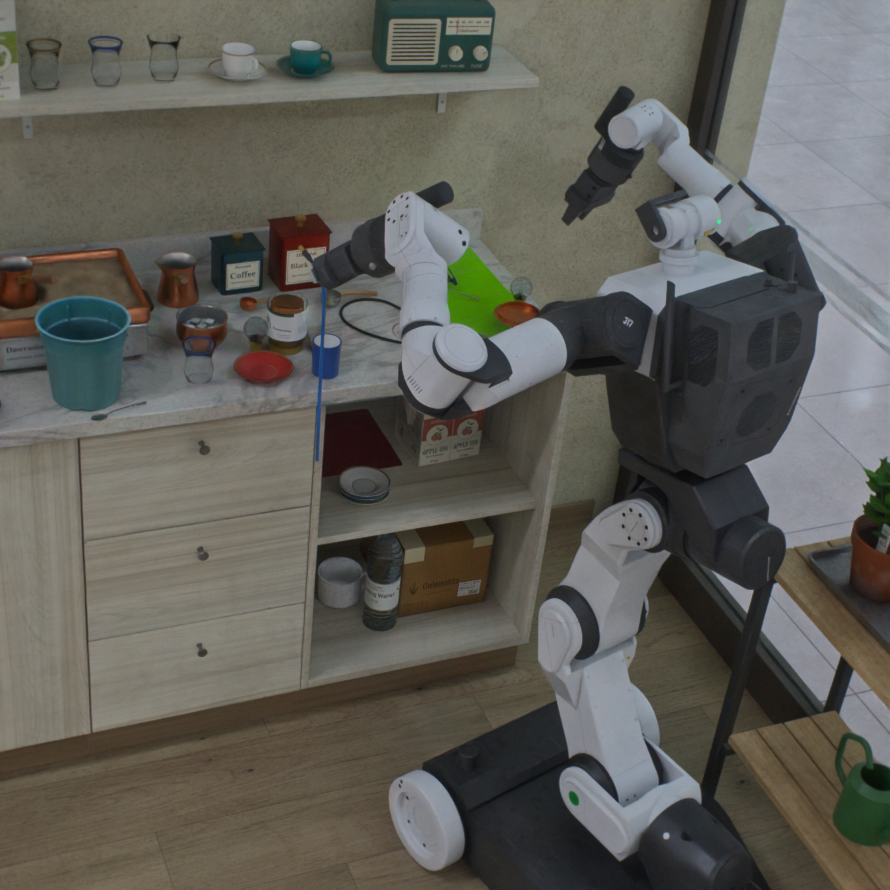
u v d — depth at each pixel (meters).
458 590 3.577
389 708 3.491
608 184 2.957
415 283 2.206
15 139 2.967
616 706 2.929
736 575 2.467
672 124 2.890
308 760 3.334
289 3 3.026
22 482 2.781
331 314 3.137
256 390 2.873
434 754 3.386
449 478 3.399
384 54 3.018
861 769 2.925
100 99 2.795
